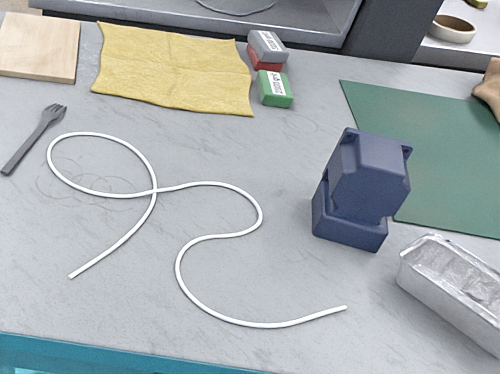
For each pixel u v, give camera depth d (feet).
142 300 2.209
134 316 2.151
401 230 2.625
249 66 3.653
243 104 3.275
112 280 2.270
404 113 3.363
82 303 2.175
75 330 2.084
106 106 3.181
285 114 3.270
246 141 3.043
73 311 2.145
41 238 2.405
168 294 2.241
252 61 3.651
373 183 2.364
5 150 2.820
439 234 2.626
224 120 3.174
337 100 3.431
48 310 2.139
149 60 3.575
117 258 2.358
